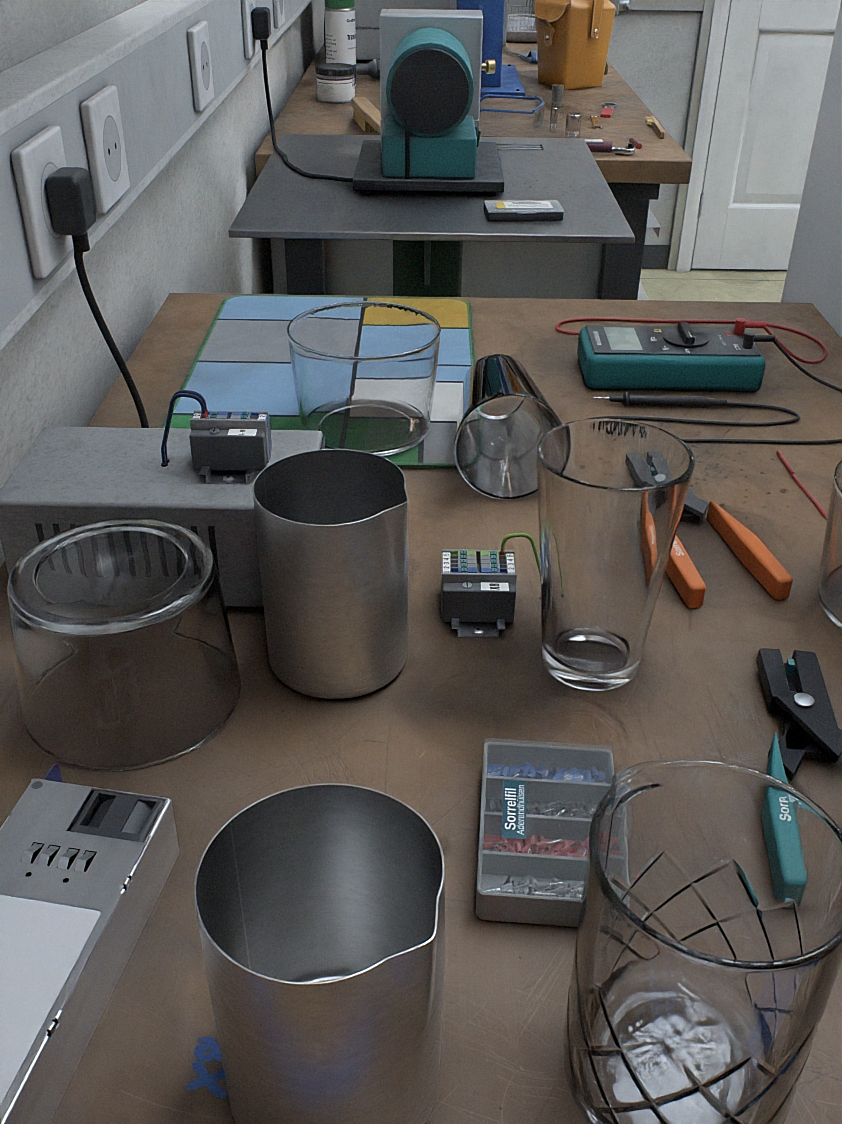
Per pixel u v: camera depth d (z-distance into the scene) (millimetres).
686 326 1048
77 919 468
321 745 618
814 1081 451
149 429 765
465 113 1380
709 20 3697
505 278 2067
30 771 598
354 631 620
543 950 504
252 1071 384
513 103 2250
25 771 598
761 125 3886
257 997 354
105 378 1081
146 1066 453
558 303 1238
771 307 1236
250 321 1169
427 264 1467
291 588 608
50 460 724
